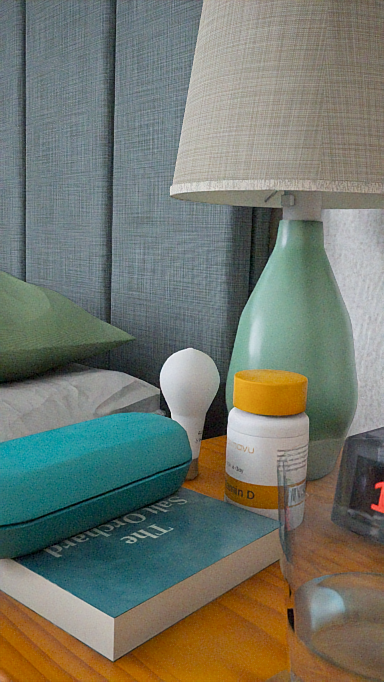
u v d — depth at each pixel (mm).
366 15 390
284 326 460
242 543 337
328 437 471
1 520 297
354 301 604
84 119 783
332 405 463
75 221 814
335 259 617
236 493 399
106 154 760
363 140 391
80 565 308
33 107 871
